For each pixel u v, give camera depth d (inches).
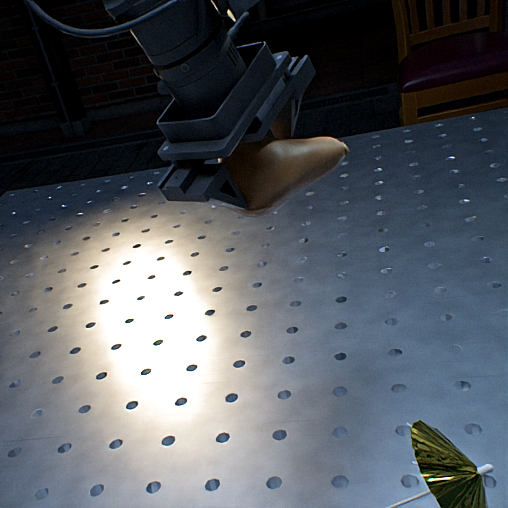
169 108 19.92
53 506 21.78
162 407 24.75
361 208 35.68
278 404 23.43
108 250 38.86
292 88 20.13
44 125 190.94
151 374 26.73
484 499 16.83
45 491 22.70
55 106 174.55
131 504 21.03
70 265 37.80
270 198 20.70
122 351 28.70
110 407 25.49
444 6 97.83
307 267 31.43
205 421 23.53
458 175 36.49
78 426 24.96
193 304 30.82
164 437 23.30
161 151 19.84
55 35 168.55
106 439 23.94
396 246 31.28
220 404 24.13
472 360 23.30
